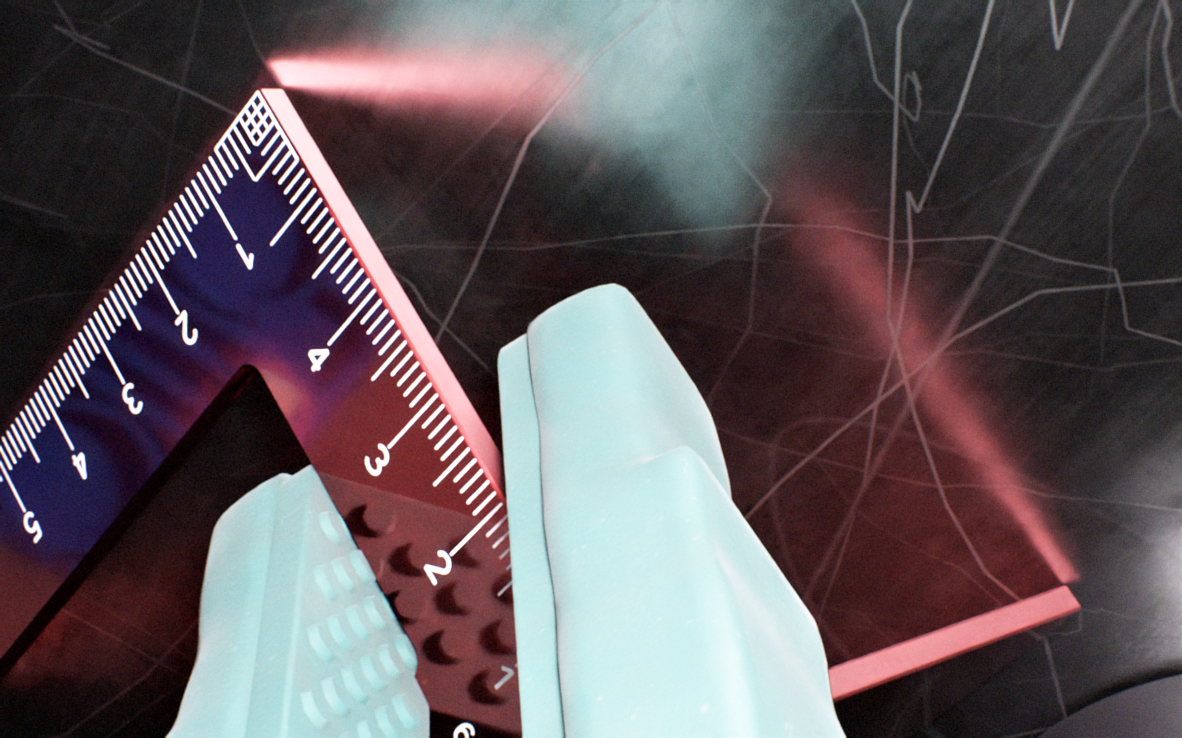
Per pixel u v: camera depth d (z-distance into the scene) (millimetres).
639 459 141
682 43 169
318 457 173
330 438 172
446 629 165
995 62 167
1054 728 212
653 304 186
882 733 201
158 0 171
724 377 190
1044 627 198
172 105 177
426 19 170
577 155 177
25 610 201
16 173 184
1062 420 189
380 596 171
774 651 125
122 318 187
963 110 170
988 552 200
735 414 192
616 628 124
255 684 148
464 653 164
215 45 173
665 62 170
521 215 181
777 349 187
